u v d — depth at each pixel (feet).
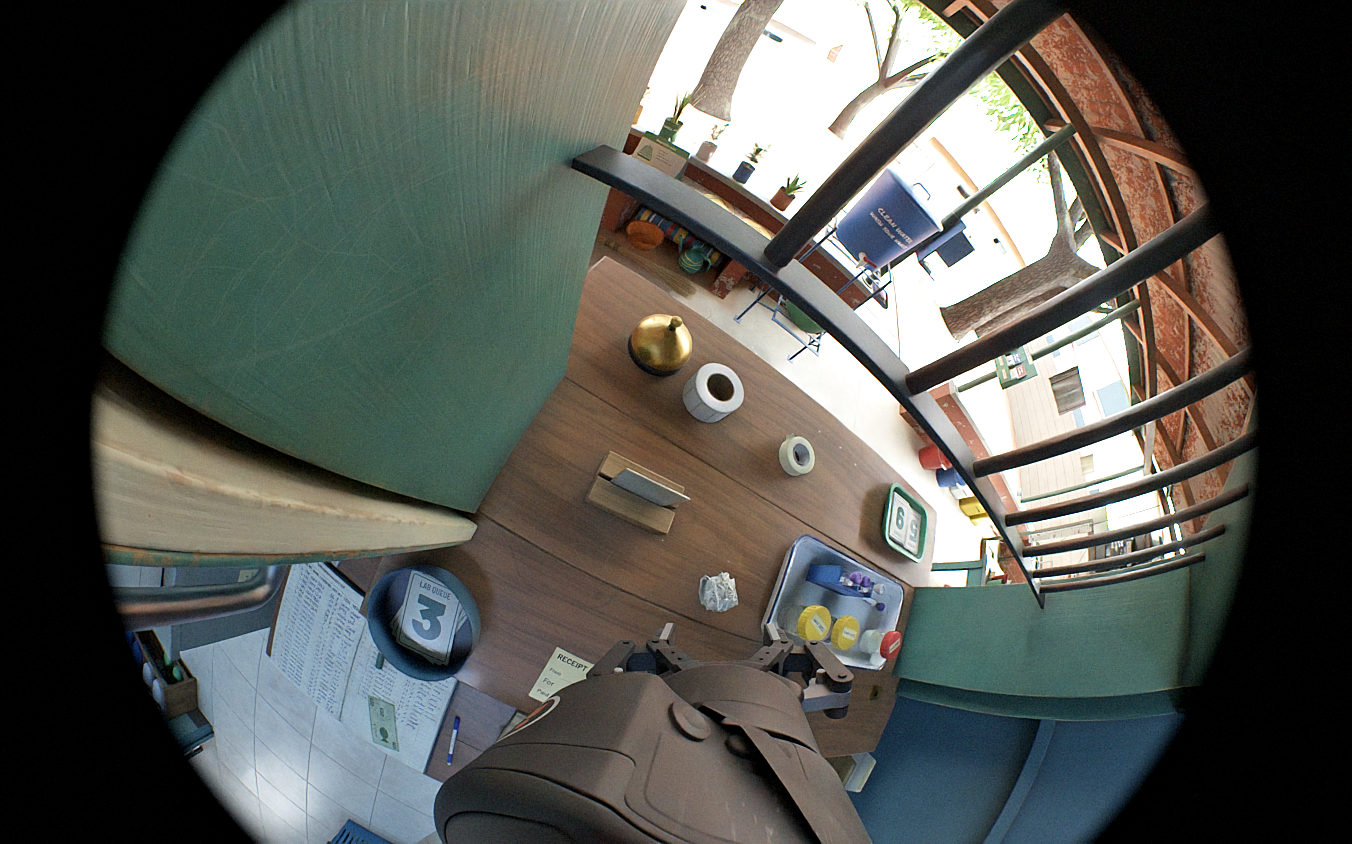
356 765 1.507
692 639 1.110
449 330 0.342
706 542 1.246
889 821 0.940
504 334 0.510
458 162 0.175
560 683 0.886
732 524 1.310
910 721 1.601
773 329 6.746
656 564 1.149
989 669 0.892
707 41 13.212
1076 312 0.173
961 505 8.484
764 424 1.517
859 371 7.696
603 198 0.499
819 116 16.367
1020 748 0.619
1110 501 0.274
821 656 0.482
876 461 1.803
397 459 0.359
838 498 1.585
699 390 1.268
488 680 0.797
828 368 7.145
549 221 0.398
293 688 1.507
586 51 0.166
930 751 1.232
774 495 1.429
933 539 1.906
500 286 0.398
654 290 1.499
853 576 1.135
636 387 1.318
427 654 0.718
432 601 0.787
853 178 0.242
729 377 1.344
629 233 5.954
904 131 0.169
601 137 0.333
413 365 0.304
